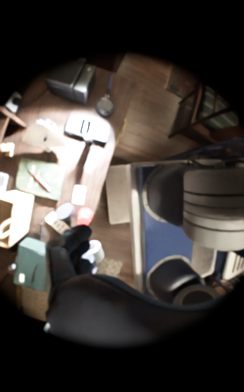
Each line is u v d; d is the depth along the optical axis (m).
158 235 0.362
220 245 0.163
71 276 0.052
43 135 0.553
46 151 0.616
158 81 1.371
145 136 1.460
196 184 0.178
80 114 0.611
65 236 0.090
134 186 0.370
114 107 0.607
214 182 0.156
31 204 0.632
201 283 0.289
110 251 1.626
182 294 0.275
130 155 1.470
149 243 0.362
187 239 0.381
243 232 0.150
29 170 0.591
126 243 1.641
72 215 0.616
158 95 1.401
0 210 0.532
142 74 1.331
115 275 1.696
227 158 0.411
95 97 0.607
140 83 1.348
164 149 1.518
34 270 0.578
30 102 0.562
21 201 0.522
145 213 0.346
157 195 0.294
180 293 0.279
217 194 0.157
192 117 1.086
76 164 0.648
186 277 0.303
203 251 0.449
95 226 1.544
